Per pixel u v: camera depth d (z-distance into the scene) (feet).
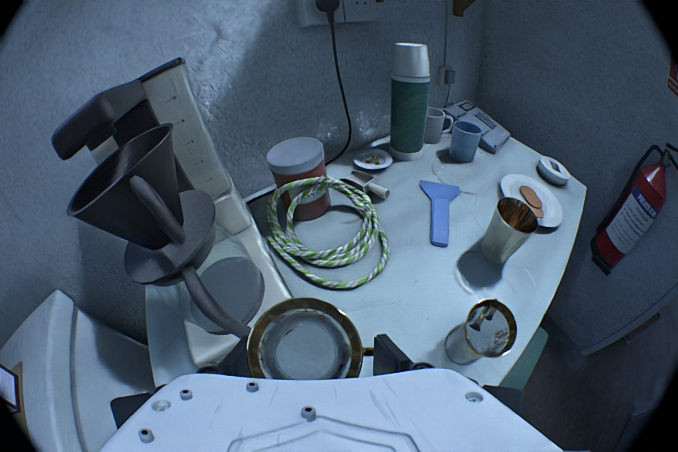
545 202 1.194
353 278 1.062
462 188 1.413
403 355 0.299
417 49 1.089
